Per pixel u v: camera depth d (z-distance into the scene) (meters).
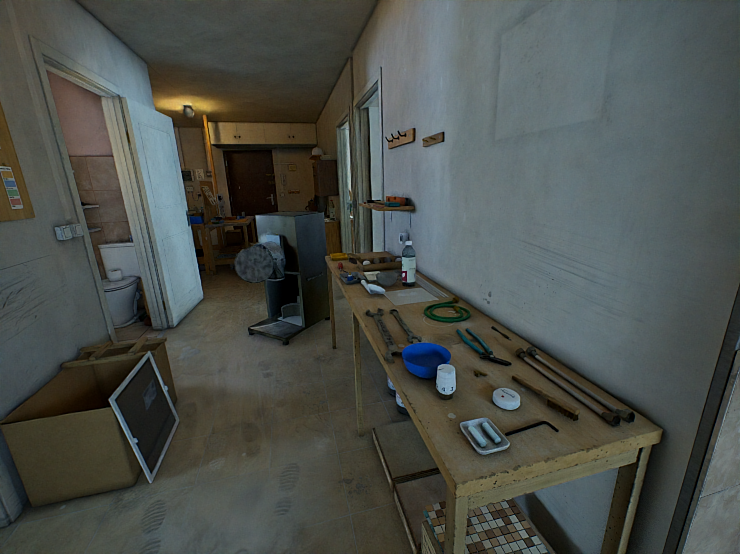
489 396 0.851
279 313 3.342
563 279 0.966
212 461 1.653
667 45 0.656
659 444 0.745
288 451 1.701
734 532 0.756
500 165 1.195
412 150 1.982
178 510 1.407
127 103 2.701
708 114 0.604
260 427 1.876
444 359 0.975
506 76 1.119
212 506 1.420
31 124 1.707
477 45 1.259
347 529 1.309
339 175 4.668
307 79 4.025
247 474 1.572
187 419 1.959
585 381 0.901
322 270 3.137
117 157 2.774
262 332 2.939
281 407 2.039
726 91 0.577
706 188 0.617
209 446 1.749
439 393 0.849
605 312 0.844
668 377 0.713
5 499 1.348
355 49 3.087
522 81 1.049
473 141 1.347
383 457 1.571
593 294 0.873
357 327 1.613
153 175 3.048
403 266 1.735
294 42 2.968
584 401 0.806
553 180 0.966
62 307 1.802
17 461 1.371
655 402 0.745
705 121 0.609
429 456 1.558
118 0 2.226
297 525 1.330
